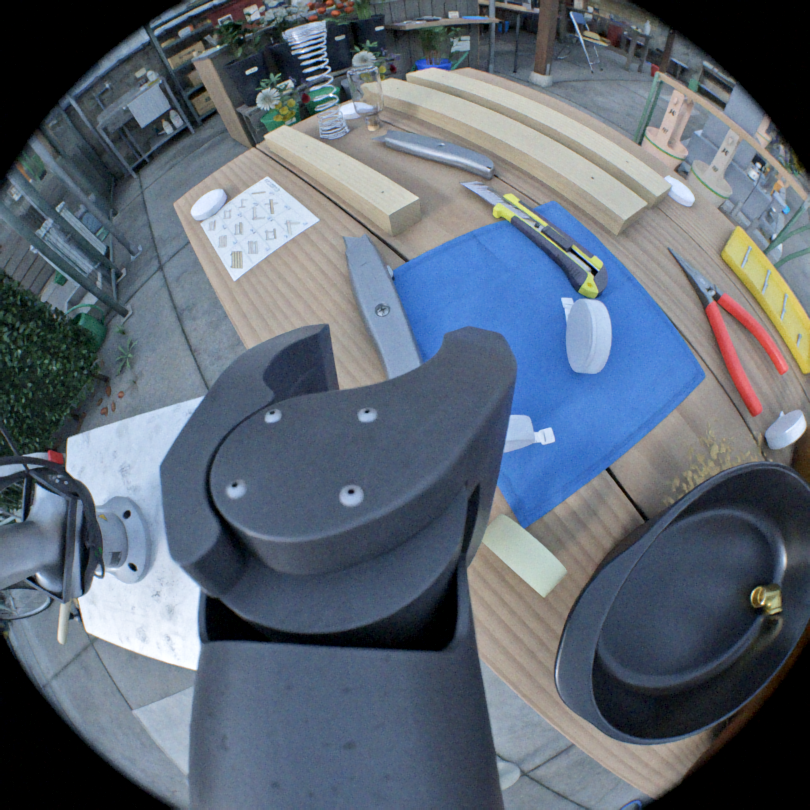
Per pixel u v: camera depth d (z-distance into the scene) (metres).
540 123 0.303
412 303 0.258
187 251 1.374
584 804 0.475
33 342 0.668
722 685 0.110
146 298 1.322
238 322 0.272
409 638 0.064
